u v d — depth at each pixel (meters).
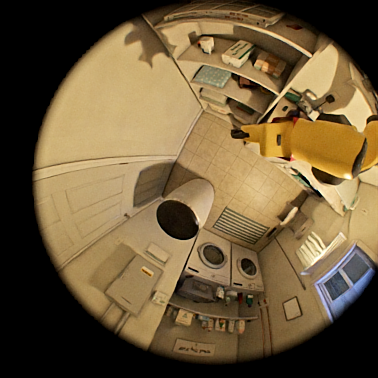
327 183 0.157
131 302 0.260
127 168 0.745
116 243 0.668
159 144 1.040
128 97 0.382
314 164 0.125
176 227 0.848
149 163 1.050
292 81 0.248
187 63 0.476
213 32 0.242
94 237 0.482
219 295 0.830
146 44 0.166
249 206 1.721
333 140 0.076
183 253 1.110
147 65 0.308
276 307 0.627
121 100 0.352
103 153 0.434
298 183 1.424
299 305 0.412
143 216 1.245
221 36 0.273
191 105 1.107
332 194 0.650
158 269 0.676
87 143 0.282
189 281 0.960
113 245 0.627
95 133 0.309
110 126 0.391
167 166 1.524
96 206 0.493
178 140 1.393
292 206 1.477
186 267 1.015
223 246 1.705
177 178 1.761
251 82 0.564
